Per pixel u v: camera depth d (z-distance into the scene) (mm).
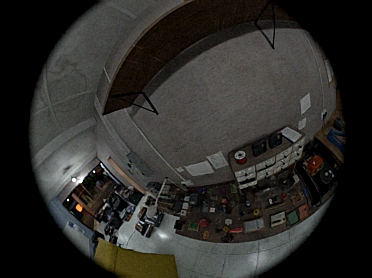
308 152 253
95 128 1322
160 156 924
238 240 240
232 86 445
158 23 117
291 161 280
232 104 502
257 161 377
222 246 428
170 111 645
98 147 1955
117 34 266
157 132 784
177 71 481
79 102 536
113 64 507
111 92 314
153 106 654
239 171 425
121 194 2737
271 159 326
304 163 262
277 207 266
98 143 1729
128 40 358
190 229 550
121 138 1046
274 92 352
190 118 632
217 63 397
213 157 759
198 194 926
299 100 257
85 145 1437
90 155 1981
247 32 197
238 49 302
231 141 634
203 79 474
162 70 495
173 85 538
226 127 592
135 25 258
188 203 852
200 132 669
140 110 711
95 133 1470
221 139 650
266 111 438
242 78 398
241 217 440
